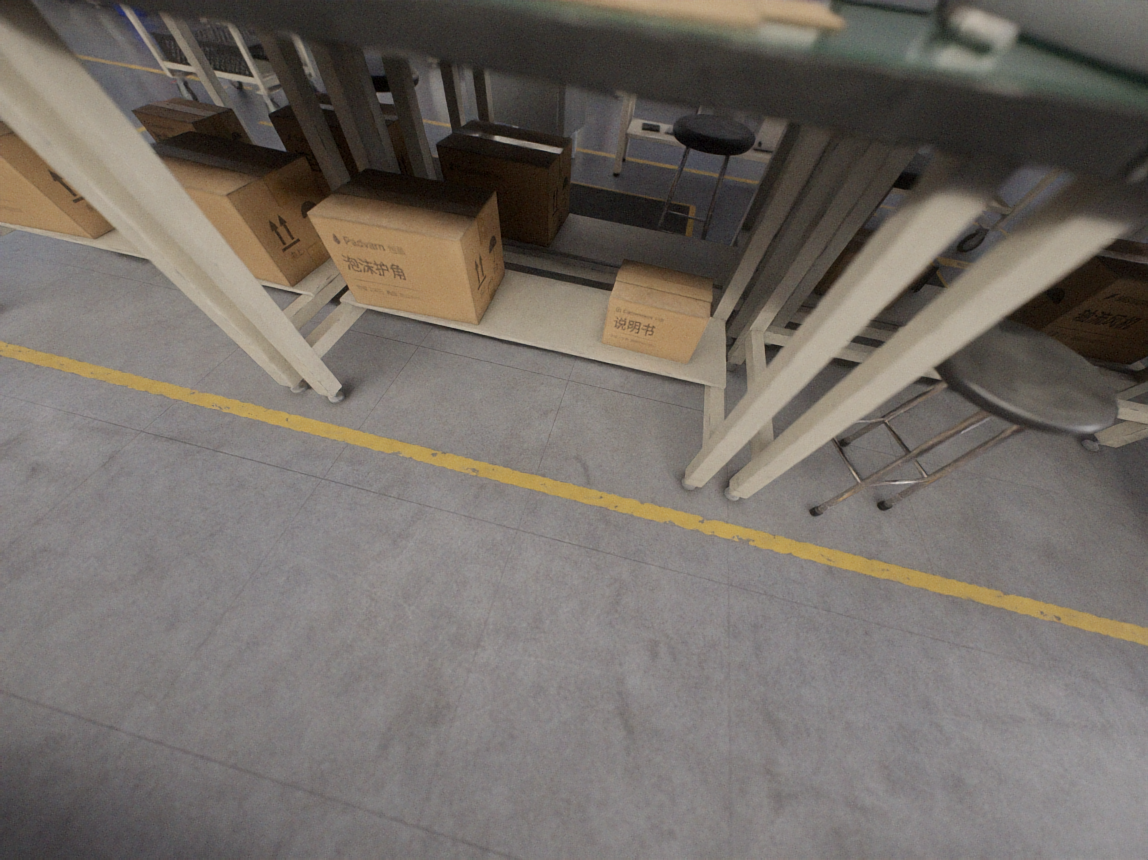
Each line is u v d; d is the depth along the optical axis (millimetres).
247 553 760
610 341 915
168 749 584
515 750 617
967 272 394
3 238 1279
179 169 806
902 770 643
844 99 253
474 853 547
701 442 1016
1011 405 528
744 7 309
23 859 510
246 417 945
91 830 530
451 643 698
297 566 753
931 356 447
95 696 614
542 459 945
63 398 934
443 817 566
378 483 871
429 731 622
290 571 747
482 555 795
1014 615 813
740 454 1004
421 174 1016
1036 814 624
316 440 923
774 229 804
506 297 1008
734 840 577
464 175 1048
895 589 825
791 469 989
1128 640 802
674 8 270
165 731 596
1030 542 920
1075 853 600
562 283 1087
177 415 933
